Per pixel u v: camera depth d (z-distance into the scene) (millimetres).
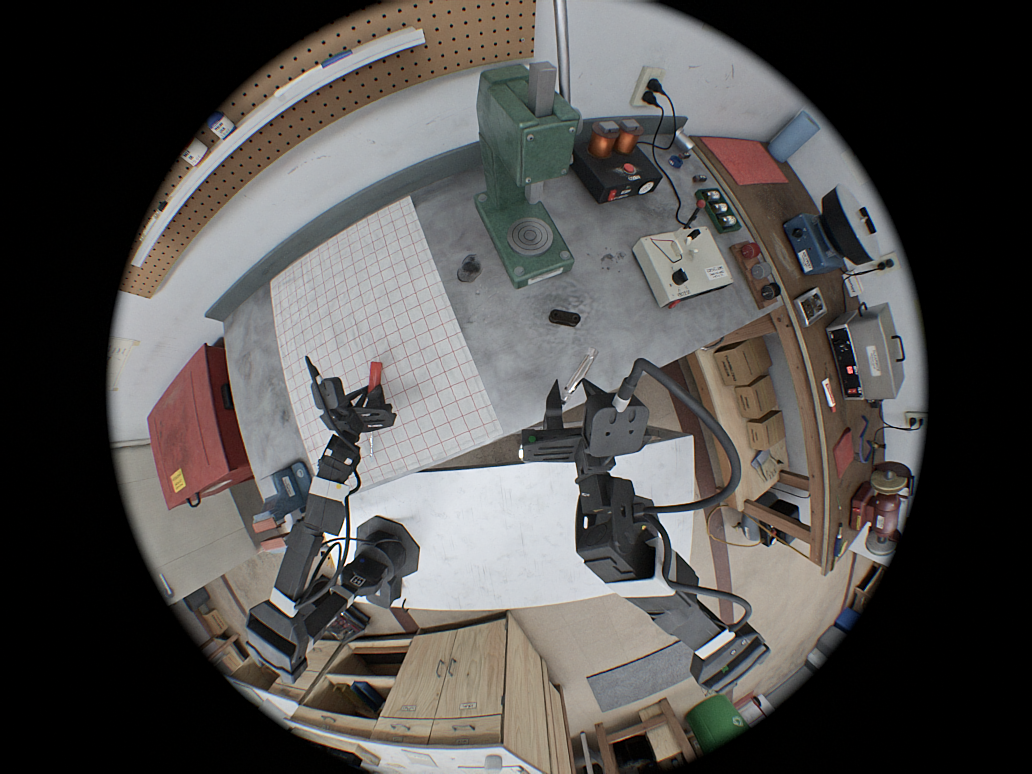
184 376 472
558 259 467
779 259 515
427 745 468
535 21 195
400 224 515
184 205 187
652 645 1340
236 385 505
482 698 724
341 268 512
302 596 228
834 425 499
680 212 518
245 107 137
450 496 598
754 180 520
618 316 508
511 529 596
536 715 792
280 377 506
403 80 244
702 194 516
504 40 219
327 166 349
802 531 695
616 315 508
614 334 507
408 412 501
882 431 496
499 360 506
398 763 437
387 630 1349
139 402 433
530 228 457
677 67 295
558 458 286
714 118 464
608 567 187
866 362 382
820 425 516
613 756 1038
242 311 512
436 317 507
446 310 508
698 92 367
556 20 115
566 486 599
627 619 1353
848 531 484
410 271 511
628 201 518
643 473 599
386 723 581
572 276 511
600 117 456
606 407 172
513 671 927
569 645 1347
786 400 1092
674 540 593
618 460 601
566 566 592
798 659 1281
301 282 512
